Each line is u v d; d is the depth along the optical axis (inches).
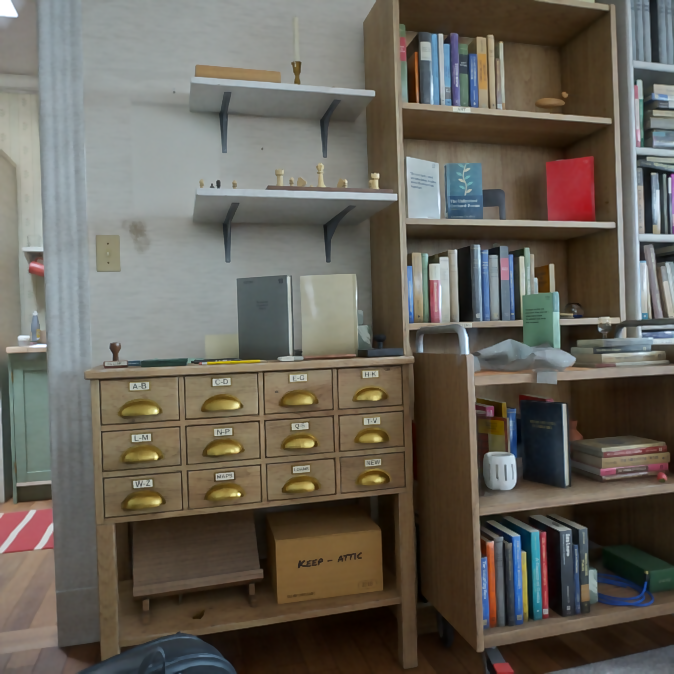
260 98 71.02
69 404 70.20
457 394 56.66
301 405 60.08
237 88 67.88
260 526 76.61
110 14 72.08
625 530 72.33
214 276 75.21
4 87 150.69
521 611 56.73
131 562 72.51
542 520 61.46
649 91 79.57
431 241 81.50
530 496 57.63
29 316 152.75
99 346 71.66
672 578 62.78
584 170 78.44
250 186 76.42
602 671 60.91
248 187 76.36
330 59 79.23
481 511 54.86
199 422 57.48
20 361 131.69
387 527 76.42
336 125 79.41
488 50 73.40
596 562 71.20
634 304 77.52
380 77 73.53
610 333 78.74
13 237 147.32
